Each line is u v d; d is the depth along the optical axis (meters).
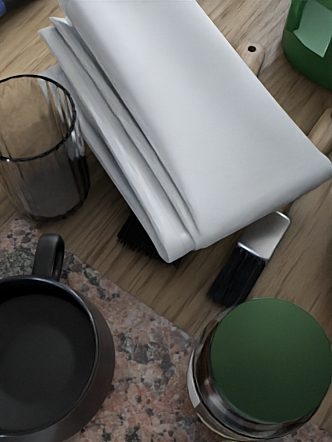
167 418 0.347
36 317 0.364
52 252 0.339
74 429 0.319
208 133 0.362
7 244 0.396
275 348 0.254
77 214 0.408
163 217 0.338
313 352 0.254
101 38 0.387
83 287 0.383
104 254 0.395
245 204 0.341
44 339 0.359
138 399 0.352
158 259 0.390
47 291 0.361
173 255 0.331
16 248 0.395
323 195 0.417
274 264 0.393
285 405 0.244
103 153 0.379
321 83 0.453
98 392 0.319
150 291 0.384
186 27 0.398
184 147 0.351
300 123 0.444
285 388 0.247
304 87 0.459
